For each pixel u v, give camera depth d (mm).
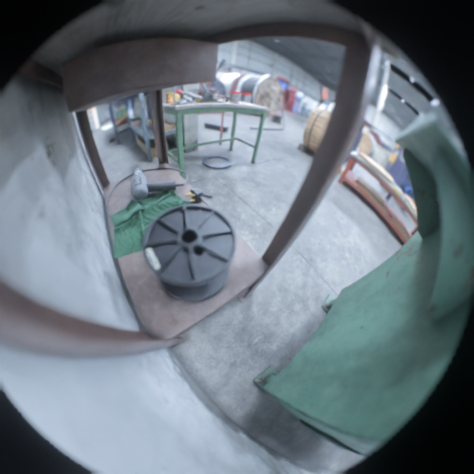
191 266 277
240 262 440
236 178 1128
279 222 883
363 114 82
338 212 1029
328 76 6275
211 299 372
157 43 97
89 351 76
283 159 1490
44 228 119
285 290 637
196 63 173
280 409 314
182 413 160
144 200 554
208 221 343
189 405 210
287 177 1235
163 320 329
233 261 441
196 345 486
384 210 1029
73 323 94
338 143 145
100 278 267
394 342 93
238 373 427
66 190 222
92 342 69
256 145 1172
